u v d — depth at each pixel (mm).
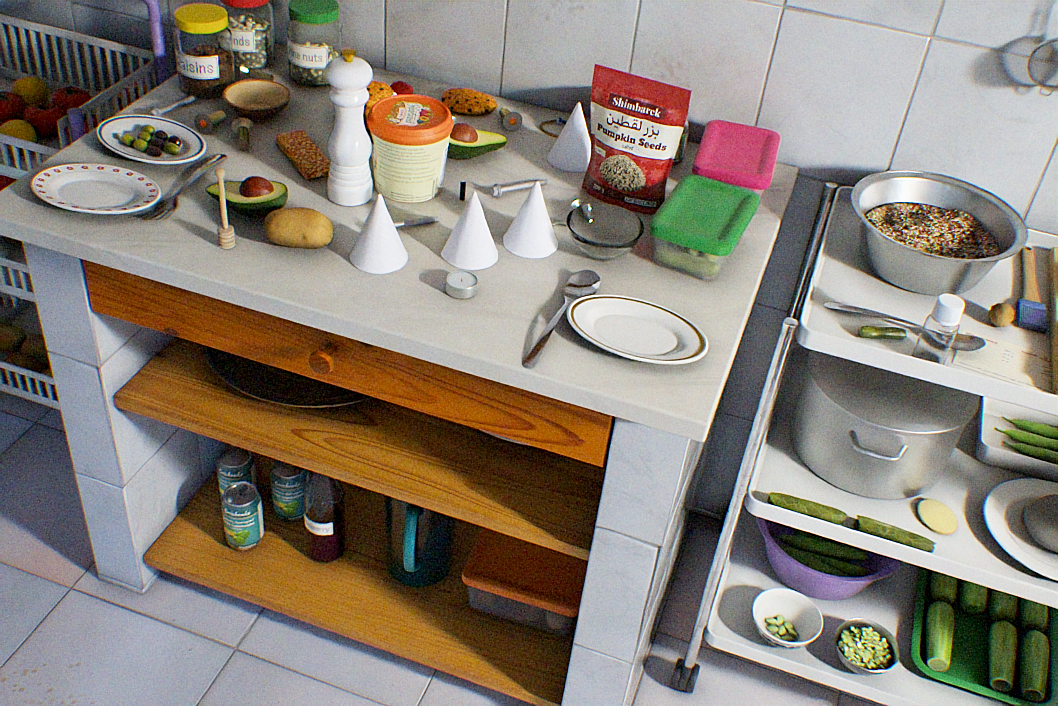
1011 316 1442
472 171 1619
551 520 1546
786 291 1844
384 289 1377
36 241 1433
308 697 1811
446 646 1801
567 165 1639
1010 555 1539
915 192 1601
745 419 2027
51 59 2096
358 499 2034
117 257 1399
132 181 1502
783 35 1605
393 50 1836
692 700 1865
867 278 1527
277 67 1831
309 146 1608
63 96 1972
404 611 1848
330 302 1347
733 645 1758
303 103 1740
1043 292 1535
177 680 1816
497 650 1803
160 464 1867
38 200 1469
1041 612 1826
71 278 1528
